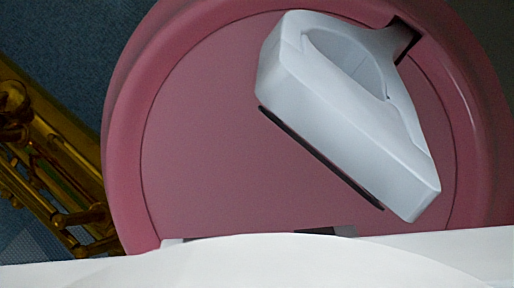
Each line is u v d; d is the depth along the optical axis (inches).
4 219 19.66
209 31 13.18
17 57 20.17
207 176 13.48
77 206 17.36
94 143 17.70
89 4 19.91
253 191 13.43
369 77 10.80
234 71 13.22
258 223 13.48
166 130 13.46
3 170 16.60
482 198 12.74
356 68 11.05
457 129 12.92
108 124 14.20
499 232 7.92
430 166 9.20
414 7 12.91
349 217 13.31
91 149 17.58
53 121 17.85
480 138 12.64
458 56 12.79
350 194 13.26
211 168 13.45
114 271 4.08
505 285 6.82
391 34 12.31
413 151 9.23
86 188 17.25
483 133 12.62
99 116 19.45
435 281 3.86
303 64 9.22
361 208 13.27
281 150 13.30
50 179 17.62
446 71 12.59
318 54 9.76
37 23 20.17
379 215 13.25
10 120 17.99
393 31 12.50
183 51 13.26
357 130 8.80
